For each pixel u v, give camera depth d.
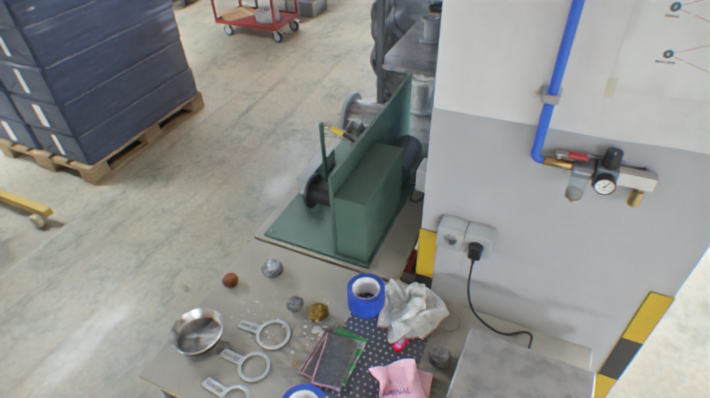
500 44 0.908
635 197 0.945
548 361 1.094
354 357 1.229
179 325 1.308
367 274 1.359
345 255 1.500
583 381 1.053
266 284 1.440
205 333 1.300
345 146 1.985
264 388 1.182
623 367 1.322
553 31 0.853
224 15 5.176
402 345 1.245
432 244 1.338
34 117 3.010
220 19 5.138
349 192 1.359
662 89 0.835
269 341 1.286
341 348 1.237
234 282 1.419
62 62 2.741
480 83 0.976
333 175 1.311
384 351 1.246
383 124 1.611
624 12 0.787
